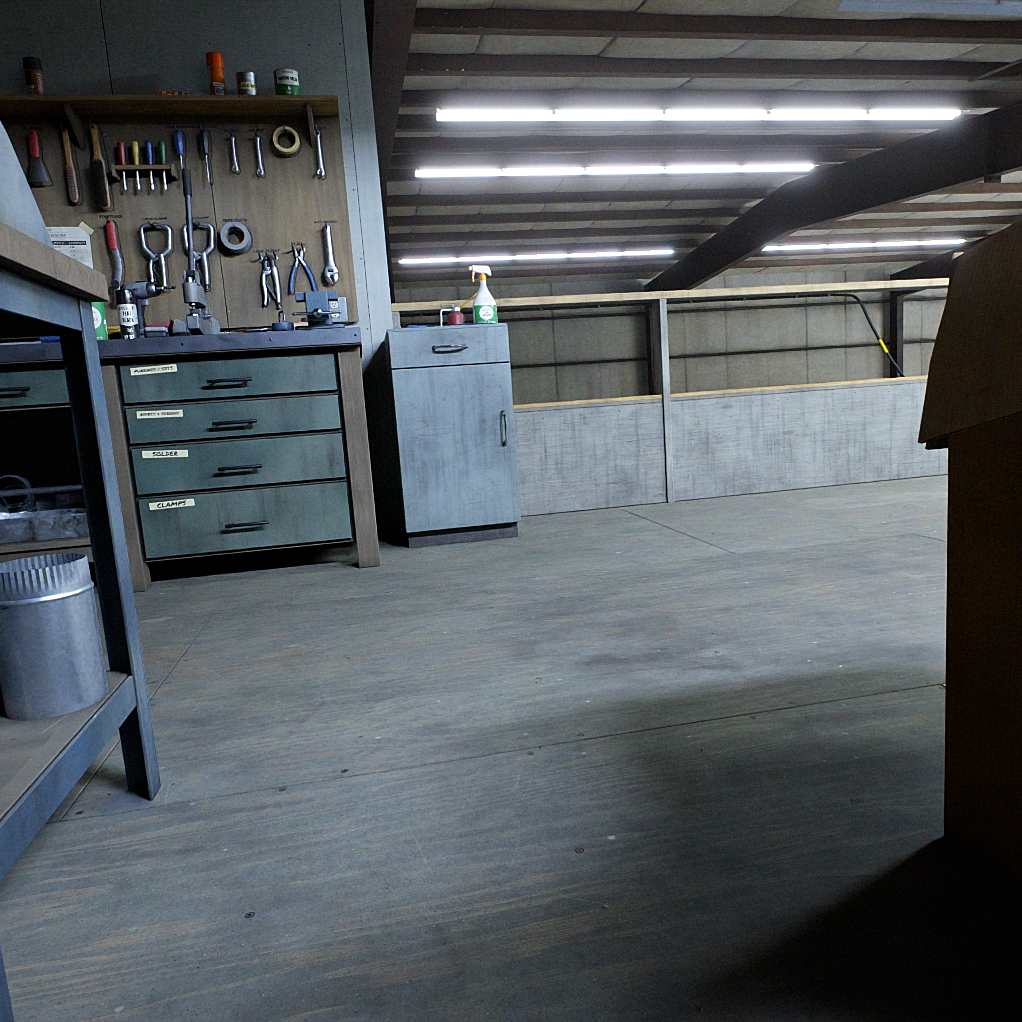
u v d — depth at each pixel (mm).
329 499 2814
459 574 2644
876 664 1561
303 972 813
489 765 1245
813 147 10322
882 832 989
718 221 15474
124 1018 767
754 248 14670
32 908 955
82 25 3095
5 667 1019
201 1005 777
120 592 1159
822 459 4108
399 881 958
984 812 900
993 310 760
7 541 2706
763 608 2000
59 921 926
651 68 7026
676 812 1069
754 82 7789
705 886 907
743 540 2879
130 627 1180
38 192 3110
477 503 3185
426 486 3135
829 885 893
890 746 1215
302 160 3286
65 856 1067
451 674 1675
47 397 2591
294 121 3261
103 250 3182
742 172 12311
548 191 13095
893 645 1663
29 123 3073
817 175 12508
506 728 1381
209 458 2715
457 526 3181
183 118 3178
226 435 2717
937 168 9976
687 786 1137
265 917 907
